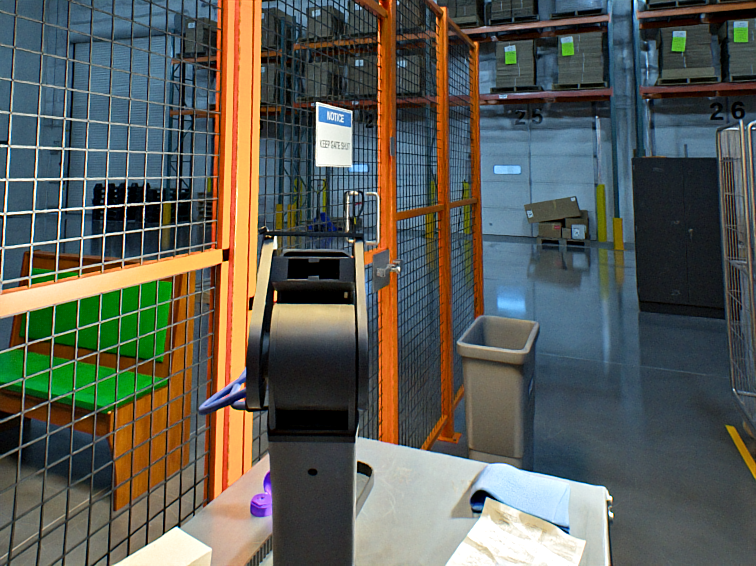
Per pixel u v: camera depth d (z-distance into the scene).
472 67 4.436
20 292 0.917
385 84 2.522
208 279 7.376
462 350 2.423
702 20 12.351
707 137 12.543
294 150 14.927
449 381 3.347
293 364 0.381
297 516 0.425
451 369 3.358
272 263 0.453
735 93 12.005
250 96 1.501
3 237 0.909
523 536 0.912
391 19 2.584
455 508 0.986
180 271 1.259
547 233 12.466
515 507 0.965
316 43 14.850
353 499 0.423
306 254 0.495
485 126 14.415
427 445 2.944
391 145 2.509
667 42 11.751
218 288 1.392
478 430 2.394
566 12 12.449
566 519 0.943
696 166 6.337
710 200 6.259
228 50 1.445
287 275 0.448
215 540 0.897
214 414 1.366
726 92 12.069
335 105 14.484
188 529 0.924
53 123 20.370
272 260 0.454
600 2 12.279
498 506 0.966
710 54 11.441
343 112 2.081
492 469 1.065
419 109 15.126
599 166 13.378
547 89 13.870
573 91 12.293
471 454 2.410
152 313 3.043
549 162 13.759
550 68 13.889
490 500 0.976
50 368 0.978
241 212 1.448
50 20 20.769
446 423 3.275
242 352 1.438
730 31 11.378
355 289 0.449
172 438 2.928
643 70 13.152
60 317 3.303
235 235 1.423
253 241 1.519
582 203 13.406
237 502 0.999
